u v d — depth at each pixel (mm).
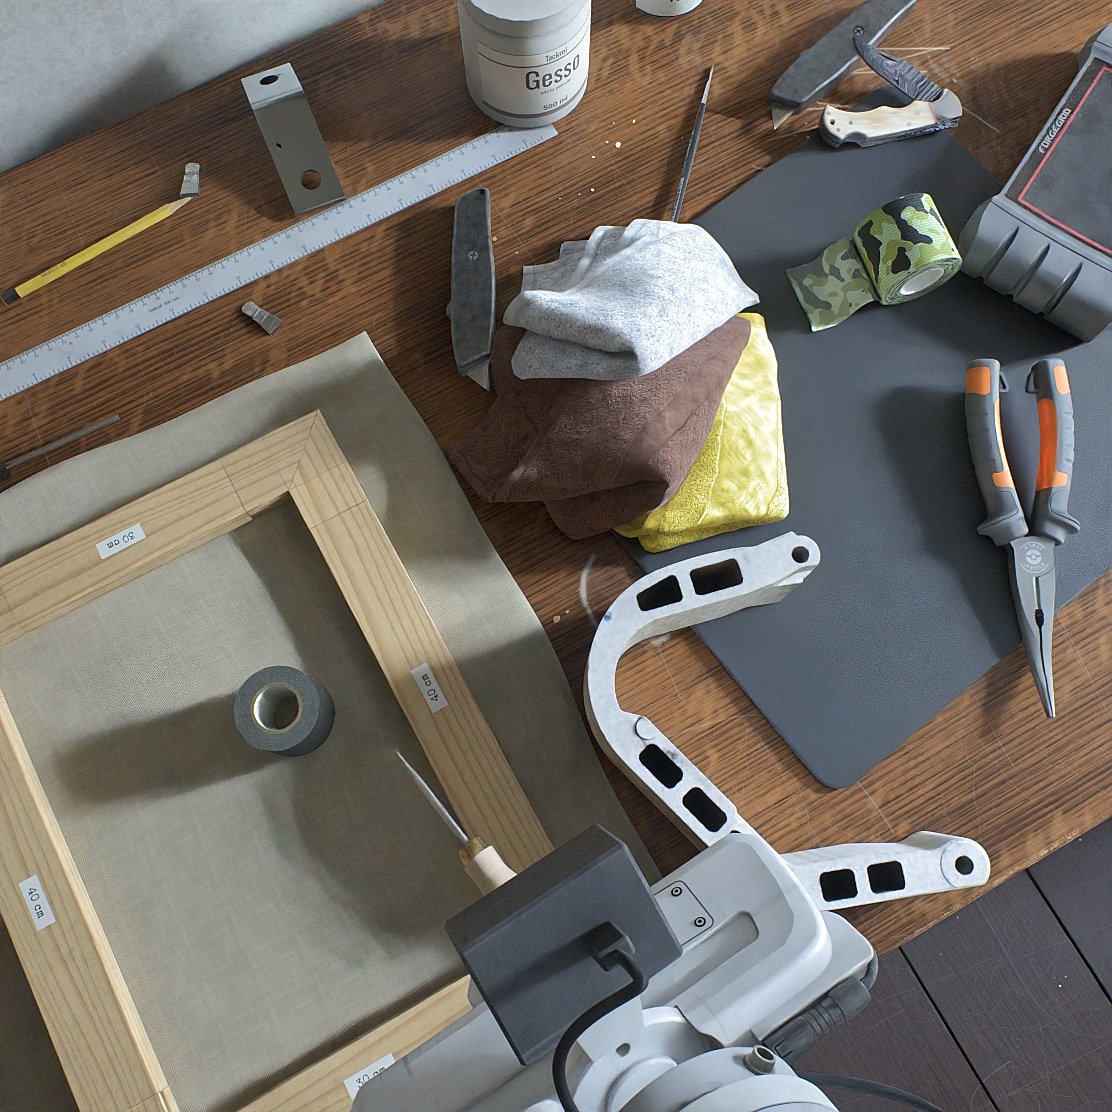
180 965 637
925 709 674
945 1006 1455
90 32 742
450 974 637
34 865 634
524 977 353
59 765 666
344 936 642
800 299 742
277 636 687
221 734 672
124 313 744
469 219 745
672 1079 348
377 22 806
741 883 442
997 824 661
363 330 743
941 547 701
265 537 704
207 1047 626
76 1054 608
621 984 362
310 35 804
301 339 741
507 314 675
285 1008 632
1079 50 803
